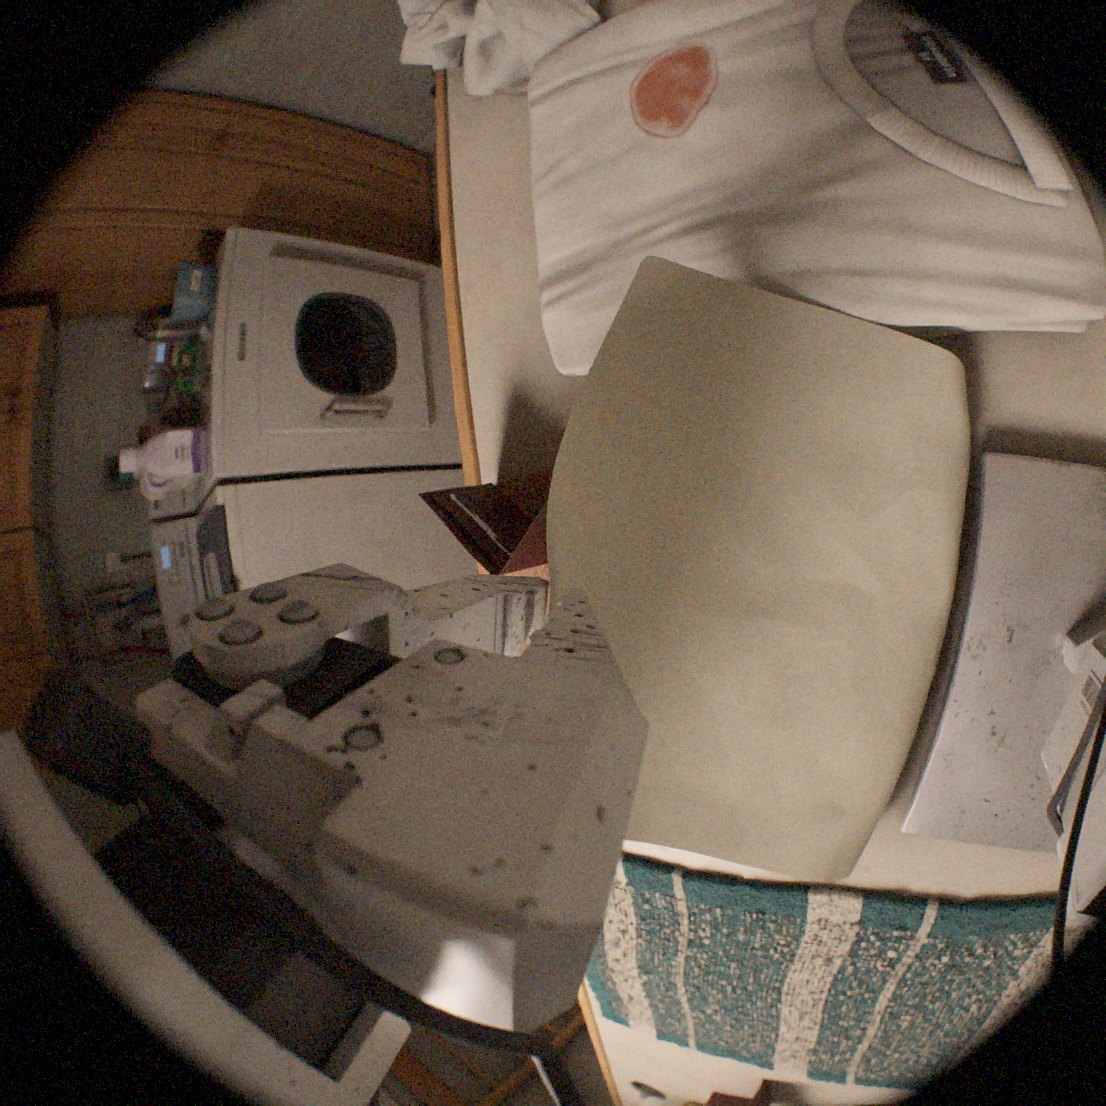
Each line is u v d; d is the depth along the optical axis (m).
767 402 0.150
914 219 0.111
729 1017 0.234
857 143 0.113
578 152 0.192
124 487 1.163
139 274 0.952
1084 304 0.078
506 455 0.294
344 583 0.074
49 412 0.890
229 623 0.051
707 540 0.151
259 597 0.062
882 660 0.138
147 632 1.233
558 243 0.210
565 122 0.192
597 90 0.175
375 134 1.409
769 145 0.135
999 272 0.097
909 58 0.081
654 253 0.179
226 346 0.903
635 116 0.168
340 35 0.789
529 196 0.252
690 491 0.151
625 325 0.155
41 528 0.816
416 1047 0.615
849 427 0.141
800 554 0.147
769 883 0.216
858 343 0.138
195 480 1.055
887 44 0.083
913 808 0.155
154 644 1.251
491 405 0.297
